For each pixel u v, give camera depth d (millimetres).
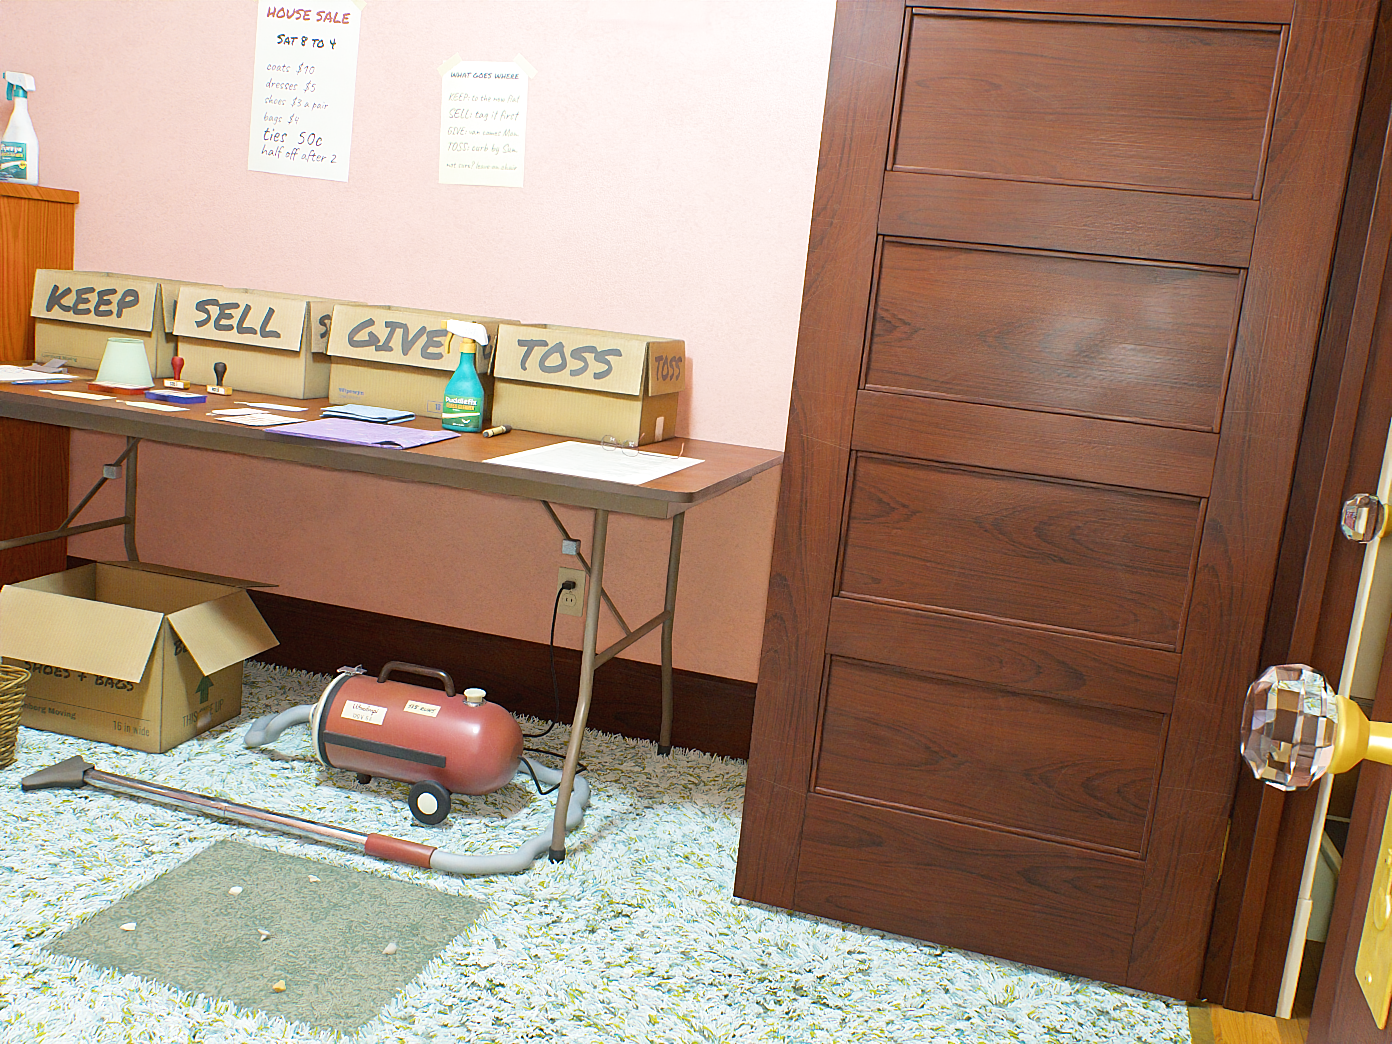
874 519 2297
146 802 2643
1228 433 2106
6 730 2688
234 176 3374
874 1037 2069
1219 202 2063
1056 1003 2229
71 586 3114
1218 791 2186
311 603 3474
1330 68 1995
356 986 2054
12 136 3345
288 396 3074
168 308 3160
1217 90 2053
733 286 3051
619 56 3052
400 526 3379
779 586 2348
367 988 2052
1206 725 2177
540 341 2875
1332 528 2109
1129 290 2129
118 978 2008
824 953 2324
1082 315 2154
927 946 2382
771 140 2981
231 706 3106
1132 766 2232
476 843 2611
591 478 2367
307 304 3026
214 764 2857
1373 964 585
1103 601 2208
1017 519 2228
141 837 2489
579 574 3253
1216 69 2050
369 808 2713
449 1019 2004
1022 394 2198
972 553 2257
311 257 3344
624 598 3234
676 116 3034
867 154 2202
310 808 2681
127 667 2783
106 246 3509
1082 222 2123
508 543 3301
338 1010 1985
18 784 2663
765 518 3106
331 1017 1965
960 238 2180
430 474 2536
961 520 2255
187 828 2542
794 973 2237
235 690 3113
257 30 3297
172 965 2059
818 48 2924
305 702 3294
